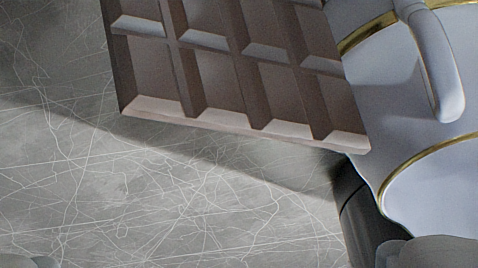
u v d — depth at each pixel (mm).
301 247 548
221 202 491
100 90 398
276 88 234
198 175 466
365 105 313
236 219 509
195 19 235
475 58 299
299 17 254
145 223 499
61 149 430
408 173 352
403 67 304
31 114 405
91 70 386
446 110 275
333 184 492
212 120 221
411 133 300
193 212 496
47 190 458
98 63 383
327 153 465
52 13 354
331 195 501
